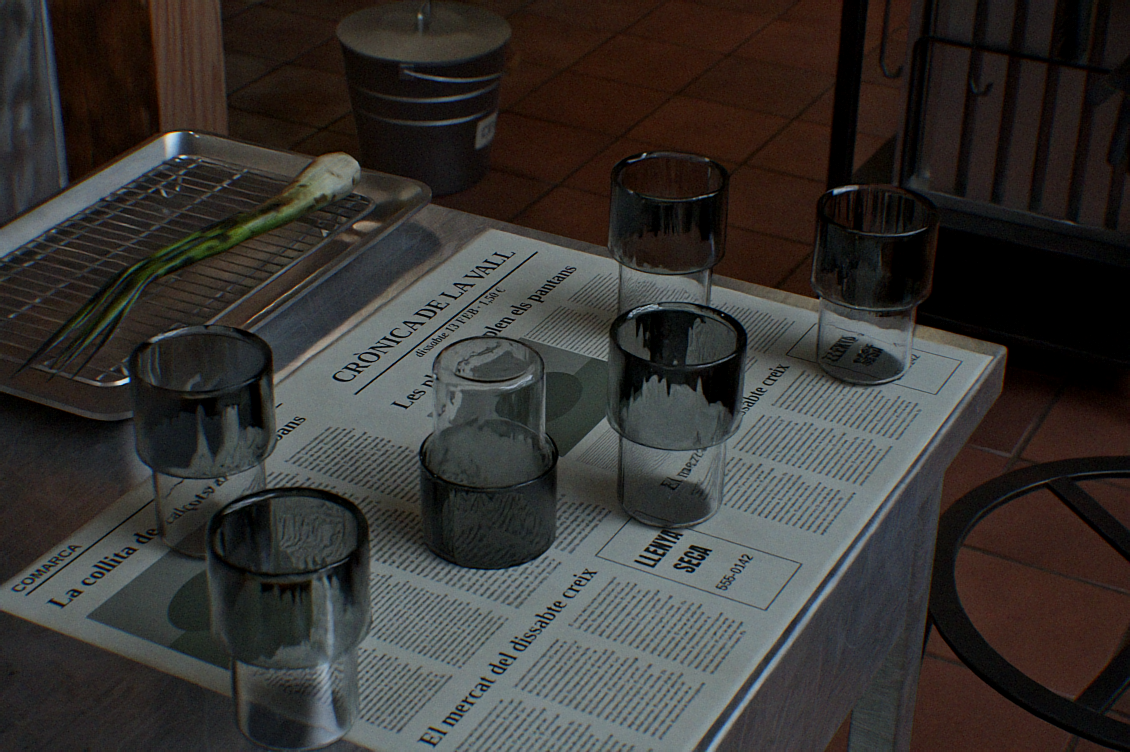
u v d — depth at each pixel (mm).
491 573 1216
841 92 3095
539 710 1108
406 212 1577
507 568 1220
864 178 3253
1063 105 3009
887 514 1286
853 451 1341
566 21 4553
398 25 3699
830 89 4248
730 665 1145
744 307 1509
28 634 1157
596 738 1089
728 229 3667
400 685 1124
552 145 3968
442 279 1537
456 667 1138
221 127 3700
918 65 3093
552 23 4537
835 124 3123
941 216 3139
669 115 4106
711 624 1177
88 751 1073
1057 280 3232
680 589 1206
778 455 1335
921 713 2518
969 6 3011
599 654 1151
